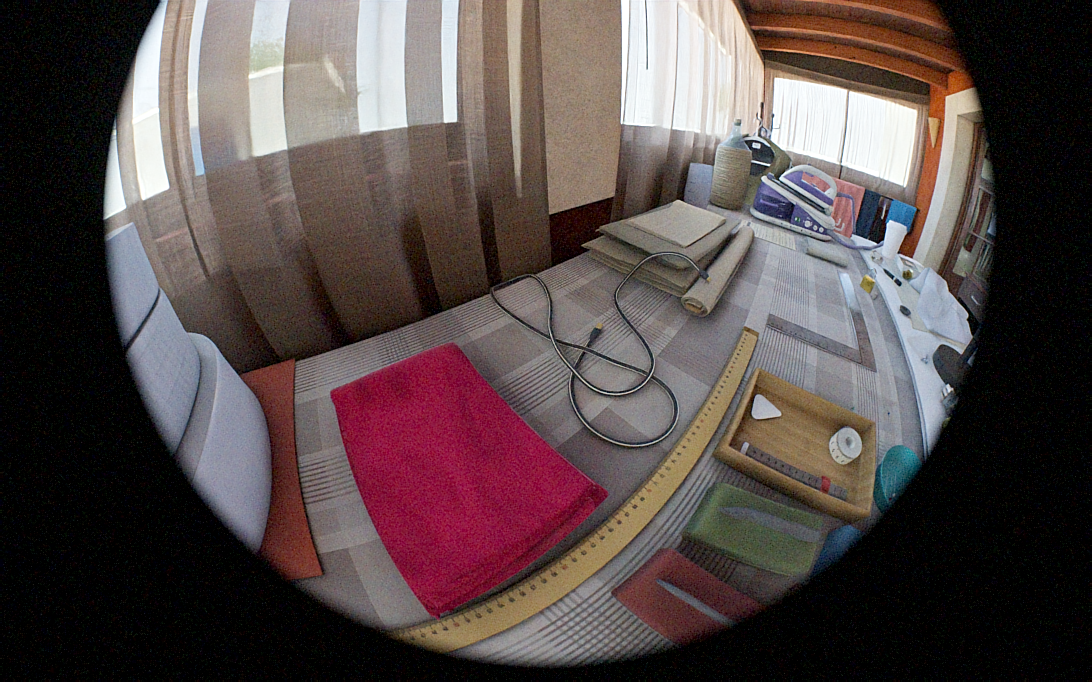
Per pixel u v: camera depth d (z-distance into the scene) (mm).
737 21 1211
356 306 325
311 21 172
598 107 599
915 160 966
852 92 1537
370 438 142
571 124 559
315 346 278
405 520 84
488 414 191
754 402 193
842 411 117
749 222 752
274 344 232
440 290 431
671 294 427
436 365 227
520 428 181
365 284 325
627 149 720
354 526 75
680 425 201
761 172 1012
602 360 302
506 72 388
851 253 490
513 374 282
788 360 240
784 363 237
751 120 2013
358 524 78
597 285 463
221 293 173
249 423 89
